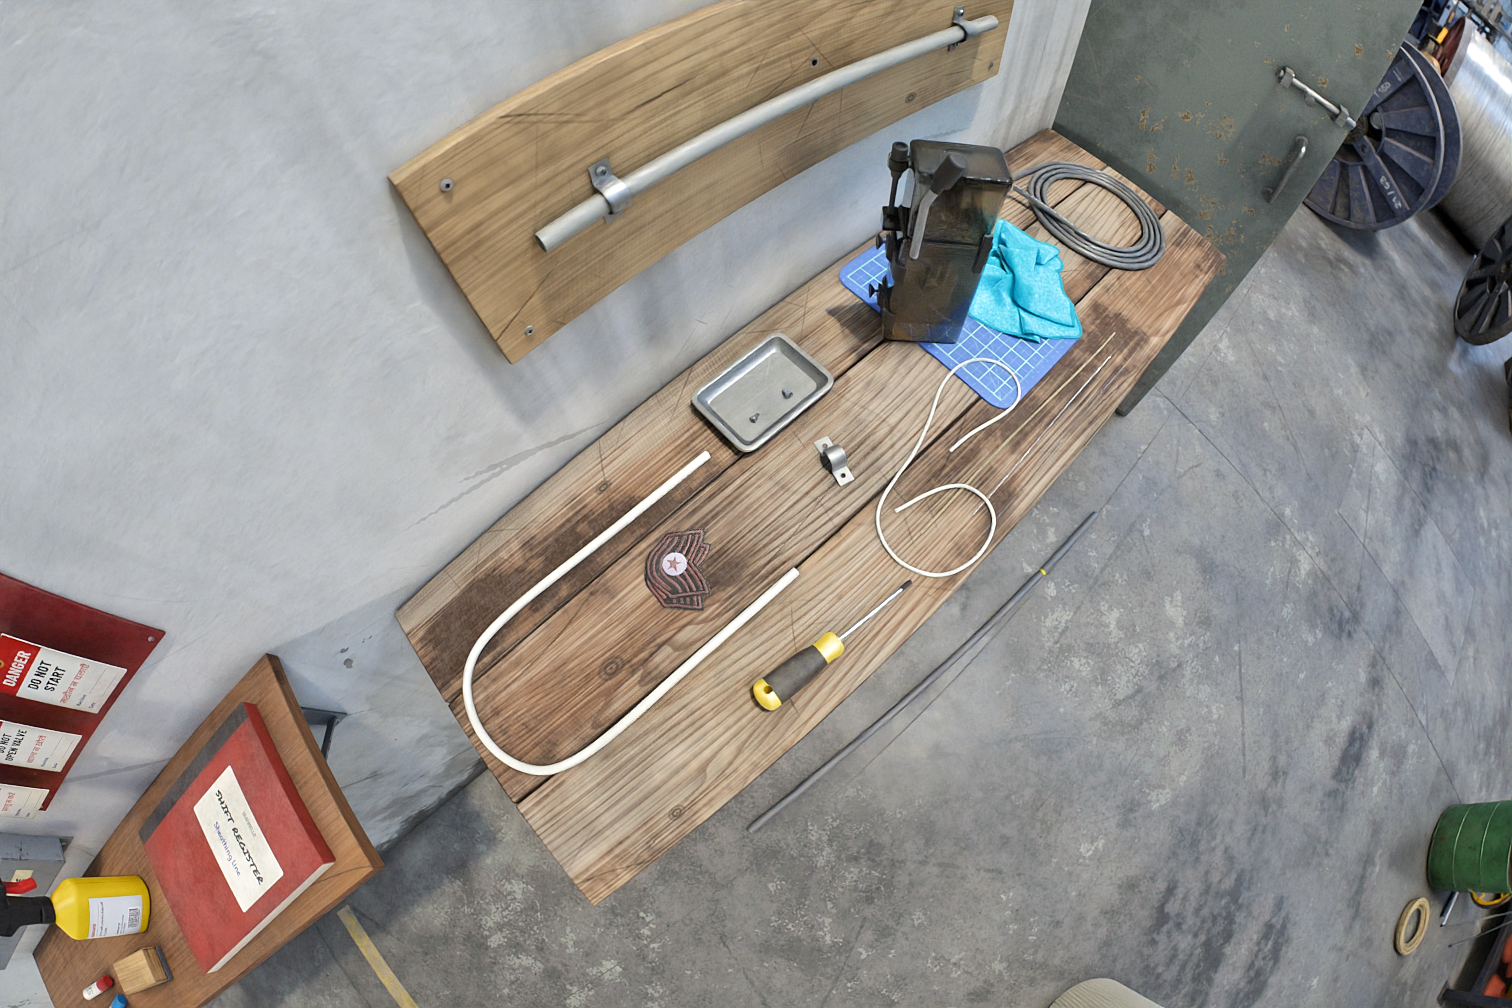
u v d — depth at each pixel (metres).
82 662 0.298
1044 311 0.724
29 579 0.247
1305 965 0.915
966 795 1.291
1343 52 0.433
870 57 0.481
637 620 0.638
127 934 0.398
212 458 0.350
